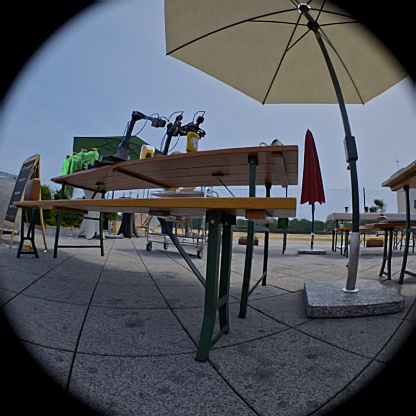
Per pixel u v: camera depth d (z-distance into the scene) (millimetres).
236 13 1319
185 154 1039
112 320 676
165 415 250
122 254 2443
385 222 1342
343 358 419
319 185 3768
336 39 1405
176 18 1250
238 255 3332
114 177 1518
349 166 1035
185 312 887
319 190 3754
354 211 983
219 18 1364
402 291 859
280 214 589
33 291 687
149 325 701
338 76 1862
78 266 1428
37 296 655
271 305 1010
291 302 1040
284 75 2121
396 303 615
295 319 798
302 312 874
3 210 1986
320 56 1710
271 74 2147
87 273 1287
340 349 476
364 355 396
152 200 589
